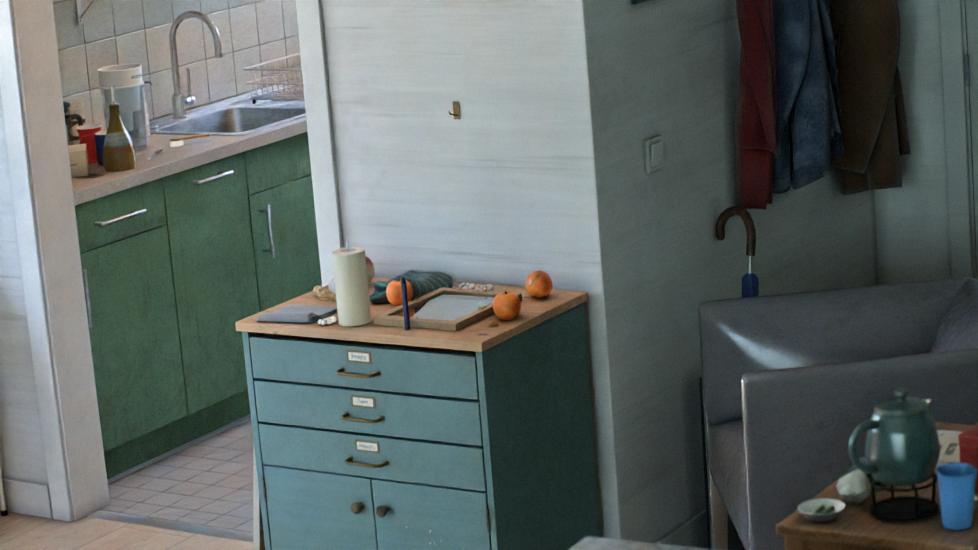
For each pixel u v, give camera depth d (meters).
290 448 5.706
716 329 5.725
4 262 6.752
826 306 5.705
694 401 6.123
